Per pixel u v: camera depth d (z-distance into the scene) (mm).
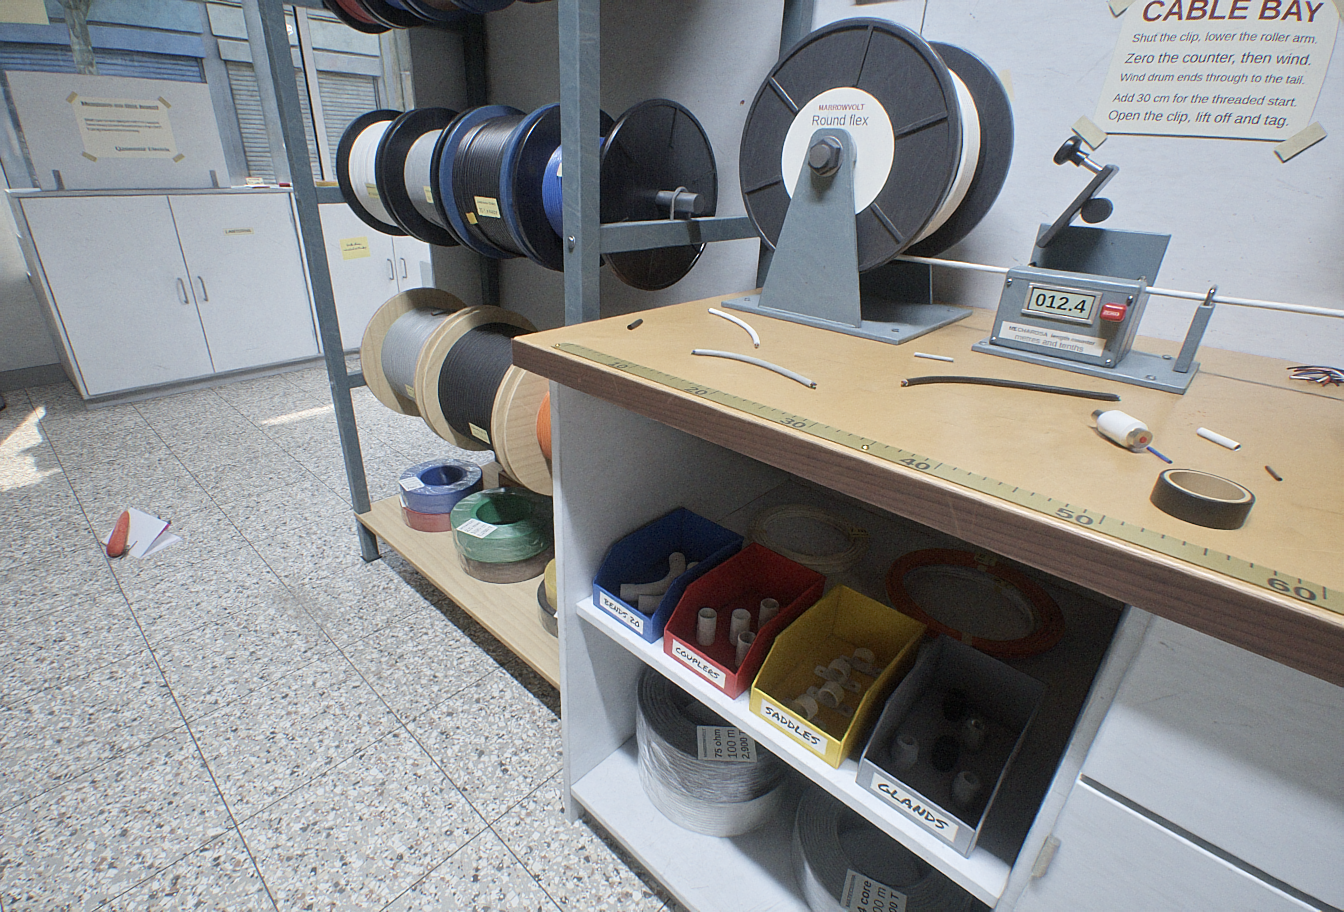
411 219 1306
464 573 1486
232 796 1125
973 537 418
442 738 1250
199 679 1366
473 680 1390
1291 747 350
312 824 1083
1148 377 629
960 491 419
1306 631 314
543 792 1152
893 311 874
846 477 472
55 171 2397
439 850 1050
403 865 1026
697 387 580
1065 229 709
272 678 1375
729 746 928
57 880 984
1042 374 658
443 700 1337
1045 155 853
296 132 1321
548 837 1076
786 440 499
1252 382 657
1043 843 493
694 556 1010
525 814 1112
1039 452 477
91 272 2498
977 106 783
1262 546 366
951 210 795
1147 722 398
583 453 825
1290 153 695
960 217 843
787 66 761
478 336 1360
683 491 1020
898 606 883
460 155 1099
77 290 2485
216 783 1146
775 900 903
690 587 818
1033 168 867
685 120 942
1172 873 413
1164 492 398
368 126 1387
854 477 467
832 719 730
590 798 1038
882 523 1138
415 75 1515
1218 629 339
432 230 1346
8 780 1134
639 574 965
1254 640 330
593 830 1090
